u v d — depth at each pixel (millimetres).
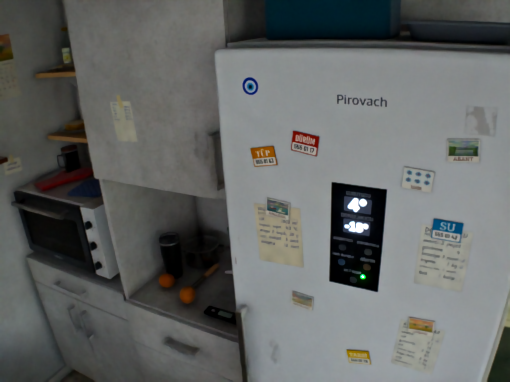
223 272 1848
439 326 913
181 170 1263
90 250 1794
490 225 777
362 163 858
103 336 1957
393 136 806
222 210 1987
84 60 1284
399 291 929
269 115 916
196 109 1153
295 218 986
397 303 943
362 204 889
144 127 1268
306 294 1058
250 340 1225
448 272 855
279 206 990
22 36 1851
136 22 1135
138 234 1706
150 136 1271
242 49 890
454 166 771
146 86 1205
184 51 1099
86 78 1309
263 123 930
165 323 1608
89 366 2180
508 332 2477
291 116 892
